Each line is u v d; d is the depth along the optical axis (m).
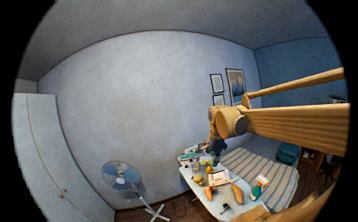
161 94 1.026
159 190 1.152
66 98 0.577
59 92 0.507
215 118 0.285
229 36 1.166
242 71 1.498
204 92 1.224
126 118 0.915
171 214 0.949
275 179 0.584
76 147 0.675
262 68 1.634
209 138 0.392
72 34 0.271
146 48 0.887
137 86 0.920
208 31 1.047
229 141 1.540
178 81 1.079
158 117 1.044
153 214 0.912
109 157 0.866
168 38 0.957
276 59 1.194
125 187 0.639
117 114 0.874
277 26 0.500
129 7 0.391
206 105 1.258
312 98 0.616
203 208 0.978
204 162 0.880
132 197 1.002
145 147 1.023
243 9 0.469
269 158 1.017
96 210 0.503
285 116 0.090
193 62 1.118
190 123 1.199
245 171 0.933
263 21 0.547
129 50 0.820
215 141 0.366
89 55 0.631
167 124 1.091
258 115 0.158
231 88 1.405
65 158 0.484
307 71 0.577
